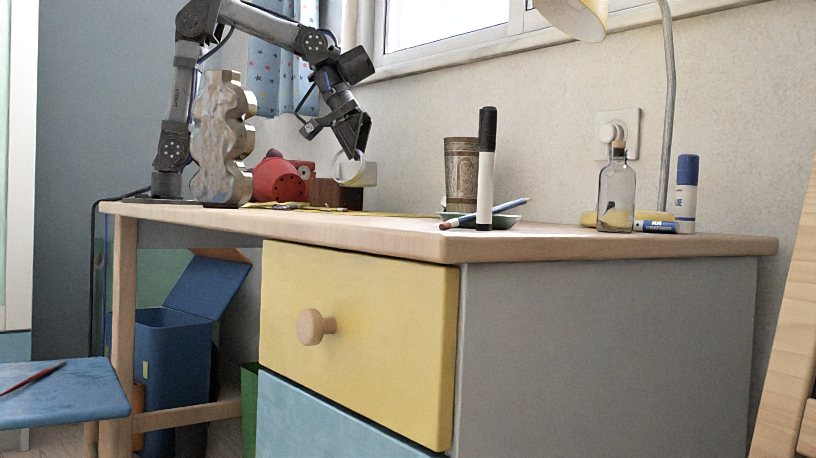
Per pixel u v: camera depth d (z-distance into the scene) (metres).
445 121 1.472
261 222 0.806
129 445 1.478
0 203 1.601
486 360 0.596
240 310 2.337
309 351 0.751
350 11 1.835
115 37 2.274
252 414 1.483
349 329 0.685
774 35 0.920
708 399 0.828
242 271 1.799
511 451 0.622
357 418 0.677
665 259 0.754
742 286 0.862
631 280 0.718
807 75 0.886
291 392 0.784
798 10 0.896
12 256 1.618
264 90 1.868
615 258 0.679
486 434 0.601
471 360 0.585
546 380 0.646
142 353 1.651
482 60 1.377
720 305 0.832
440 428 0.574
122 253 1.446
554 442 0.658
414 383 0.598
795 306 0.499
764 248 0.860
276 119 2.129
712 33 0.990
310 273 0.751
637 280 0.725
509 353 0.613
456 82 1.444
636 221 0.810
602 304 0.691
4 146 1.599
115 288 1.456
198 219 0.975
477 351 0.589
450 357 0.576
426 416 0.584
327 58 1.465
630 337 0.723
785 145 0.907
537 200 1.258
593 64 1.160
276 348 0.816
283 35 1.424
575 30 0.954
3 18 1.583
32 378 1.038
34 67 1.622
